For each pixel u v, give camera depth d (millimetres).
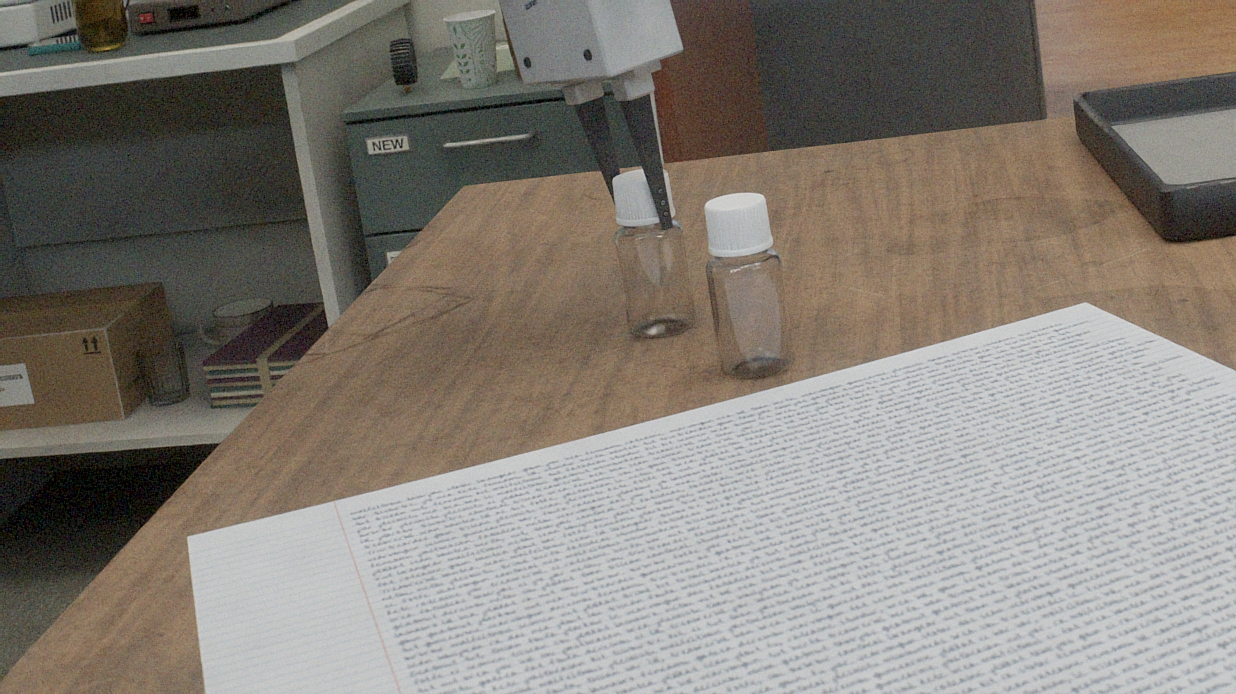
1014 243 1038
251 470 796
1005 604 598
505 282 1076
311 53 2491
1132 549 628
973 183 1192
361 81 2759
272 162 3062
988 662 559
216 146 3056
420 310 1034
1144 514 656
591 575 655
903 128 4402
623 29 886
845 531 672
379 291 1085
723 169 1320
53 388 2645
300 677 590
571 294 1035
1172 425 738
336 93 2630
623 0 887
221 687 586
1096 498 675
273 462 805
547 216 1234
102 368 2644
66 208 3069
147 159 3058
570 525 703
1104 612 584
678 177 1310
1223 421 735
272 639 621
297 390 907
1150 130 1253
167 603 658
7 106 3039
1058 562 625
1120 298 914
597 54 882
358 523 724
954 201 1150
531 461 777
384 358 948
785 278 1021
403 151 2504
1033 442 738
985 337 878
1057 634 573
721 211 846
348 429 841
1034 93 4407
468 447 802
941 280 983
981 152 1279
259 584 670
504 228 1213
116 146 3053
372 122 2499
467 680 580
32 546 2774
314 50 2504
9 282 3038
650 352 914
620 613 621
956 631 583
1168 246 995
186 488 780
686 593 632
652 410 828
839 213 1154
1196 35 6307
